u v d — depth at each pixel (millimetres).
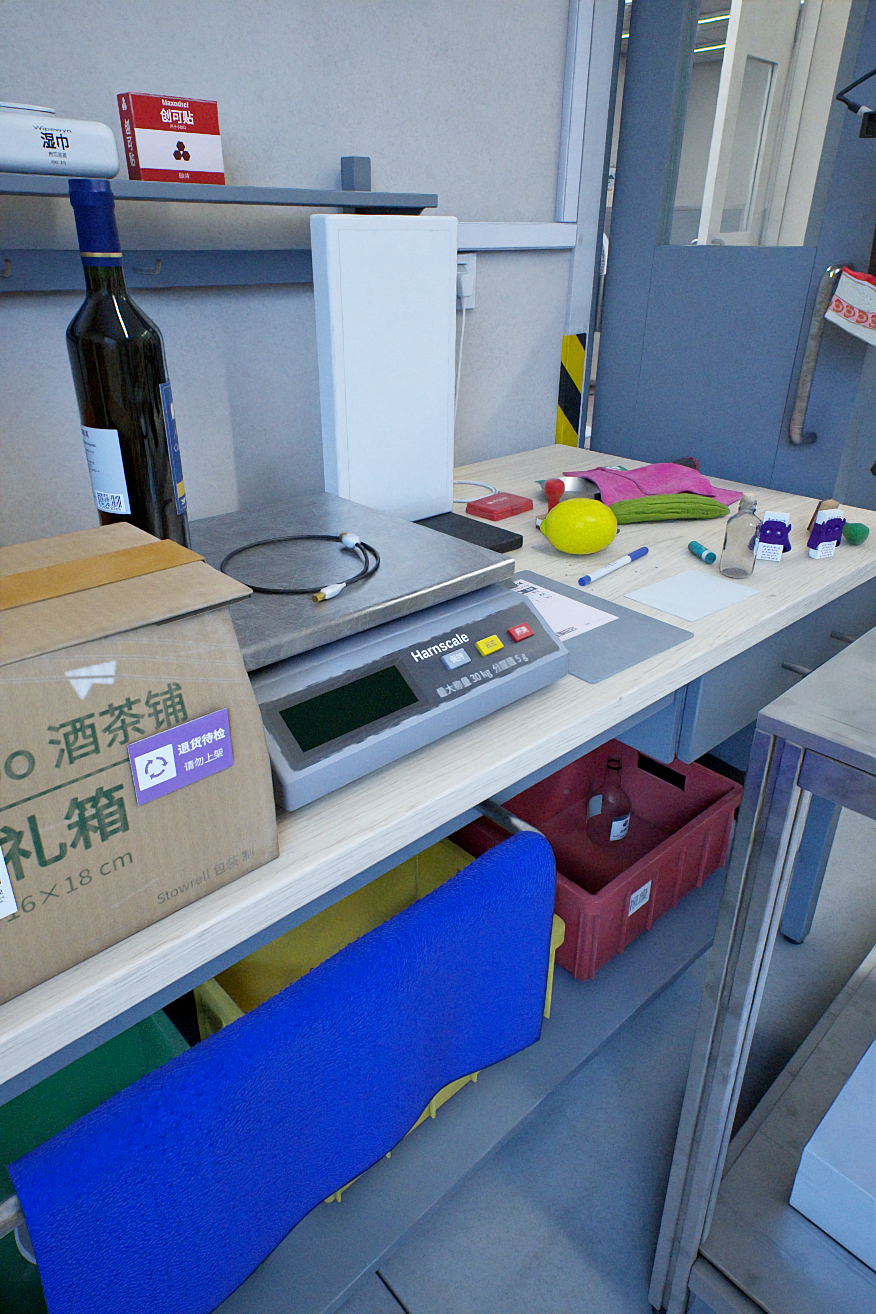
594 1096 1295
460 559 788
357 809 618
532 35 1336
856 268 1246
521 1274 1082
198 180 934
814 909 1548
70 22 926
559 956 1244
